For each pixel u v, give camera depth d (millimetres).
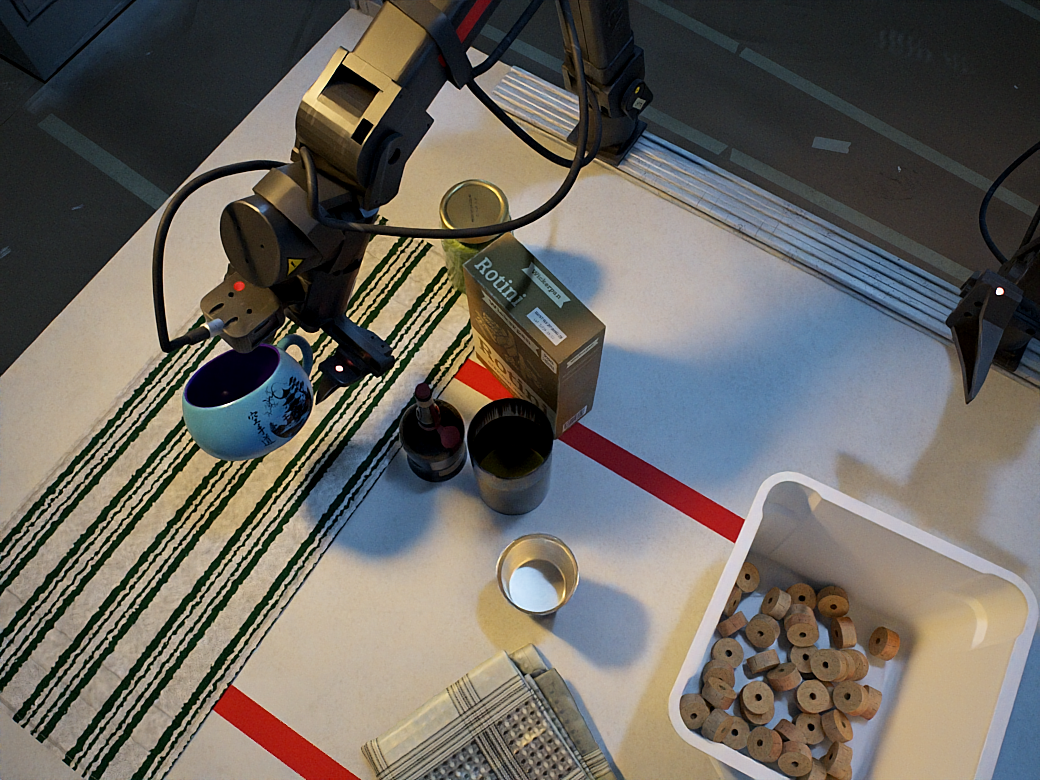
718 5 2298
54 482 868
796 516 725
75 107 2183
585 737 759
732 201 969
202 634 810
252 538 845
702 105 2170
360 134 580
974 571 649
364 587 828
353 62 578
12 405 903
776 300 944
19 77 2224
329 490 863
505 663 772
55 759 770
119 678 795
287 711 785
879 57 2226
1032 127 2138
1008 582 645
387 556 839
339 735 777
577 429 888
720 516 852
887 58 2225
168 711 784
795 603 801
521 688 767
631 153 996
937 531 845
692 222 983
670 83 2198
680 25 2273
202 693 790
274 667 800
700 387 905
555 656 802
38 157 2125
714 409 896
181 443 883
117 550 841
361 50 582
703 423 890
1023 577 827
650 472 870
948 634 733
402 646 807
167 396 903
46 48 2180
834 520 691
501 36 2259
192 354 922
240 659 801
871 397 899
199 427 701
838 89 2186
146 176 2099
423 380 908
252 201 574
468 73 612
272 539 845
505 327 759
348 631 812
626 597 823
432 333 929
